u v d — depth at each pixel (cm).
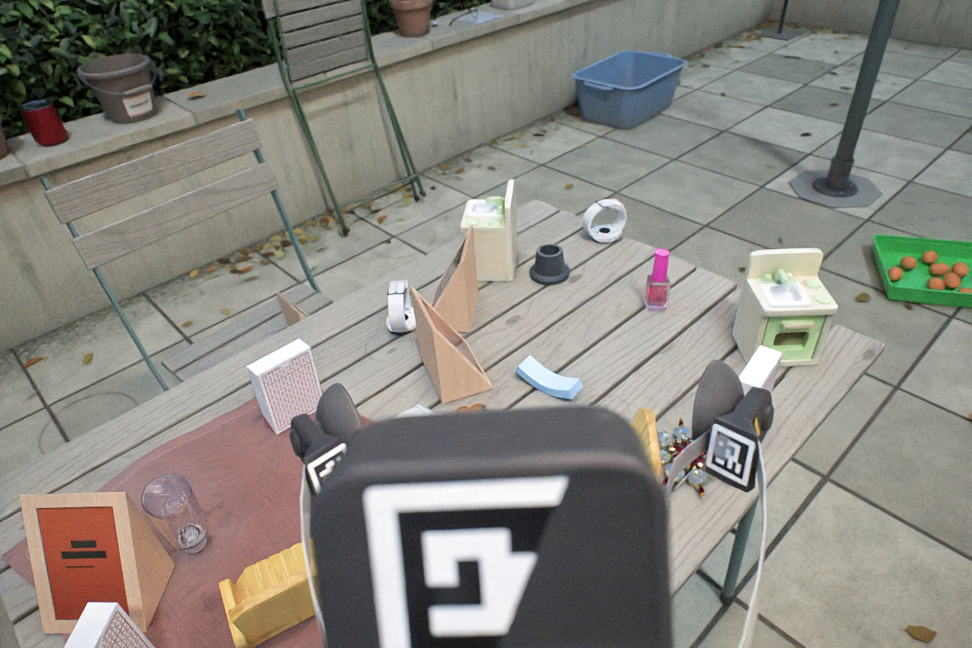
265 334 132.5
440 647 9.9
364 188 277.2
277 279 231.7
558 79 332.8
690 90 357.1
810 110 326.4
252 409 79.5
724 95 346.9
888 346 187.1
